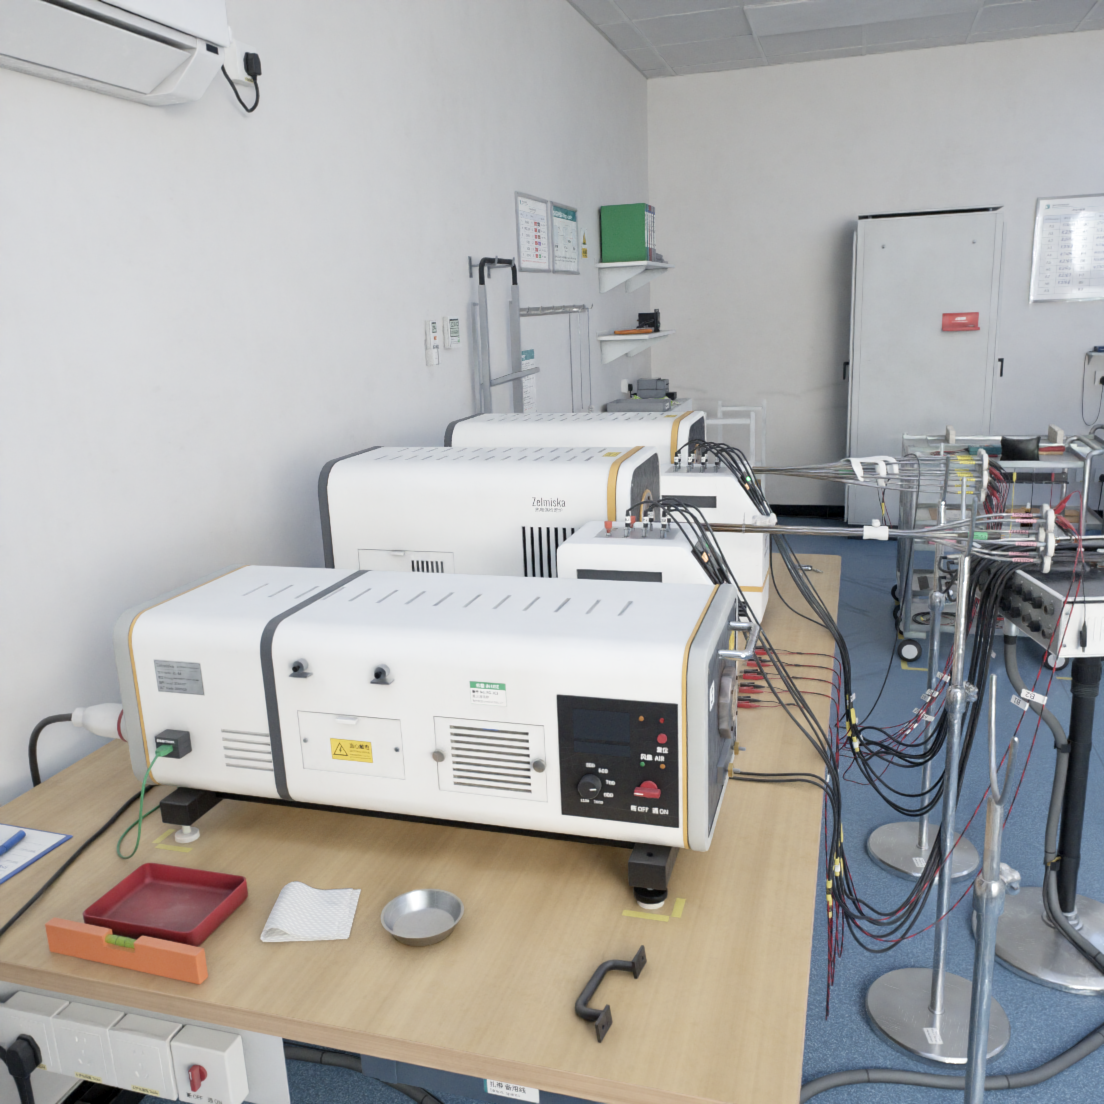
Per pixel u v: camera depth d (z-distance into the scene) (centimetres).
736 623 140.6
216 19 194.5
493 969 118.4
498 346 412.3
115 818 157.6
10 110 173.9
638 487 199.0
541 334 467.2
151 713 147.1
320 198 273.8
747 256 678.1
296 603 148.1
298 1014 112.2
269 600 150.3
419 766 135.4
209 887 136.9
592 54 536.5
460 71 364.4
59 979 121.4
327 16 274.1
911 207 641.2
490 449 220.8
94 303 194.5
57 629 188.2
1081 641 177.1
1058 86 601.6
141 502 209.2
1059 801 228.9
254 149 243.6
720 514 228.7
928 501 618.9
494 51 396.7
